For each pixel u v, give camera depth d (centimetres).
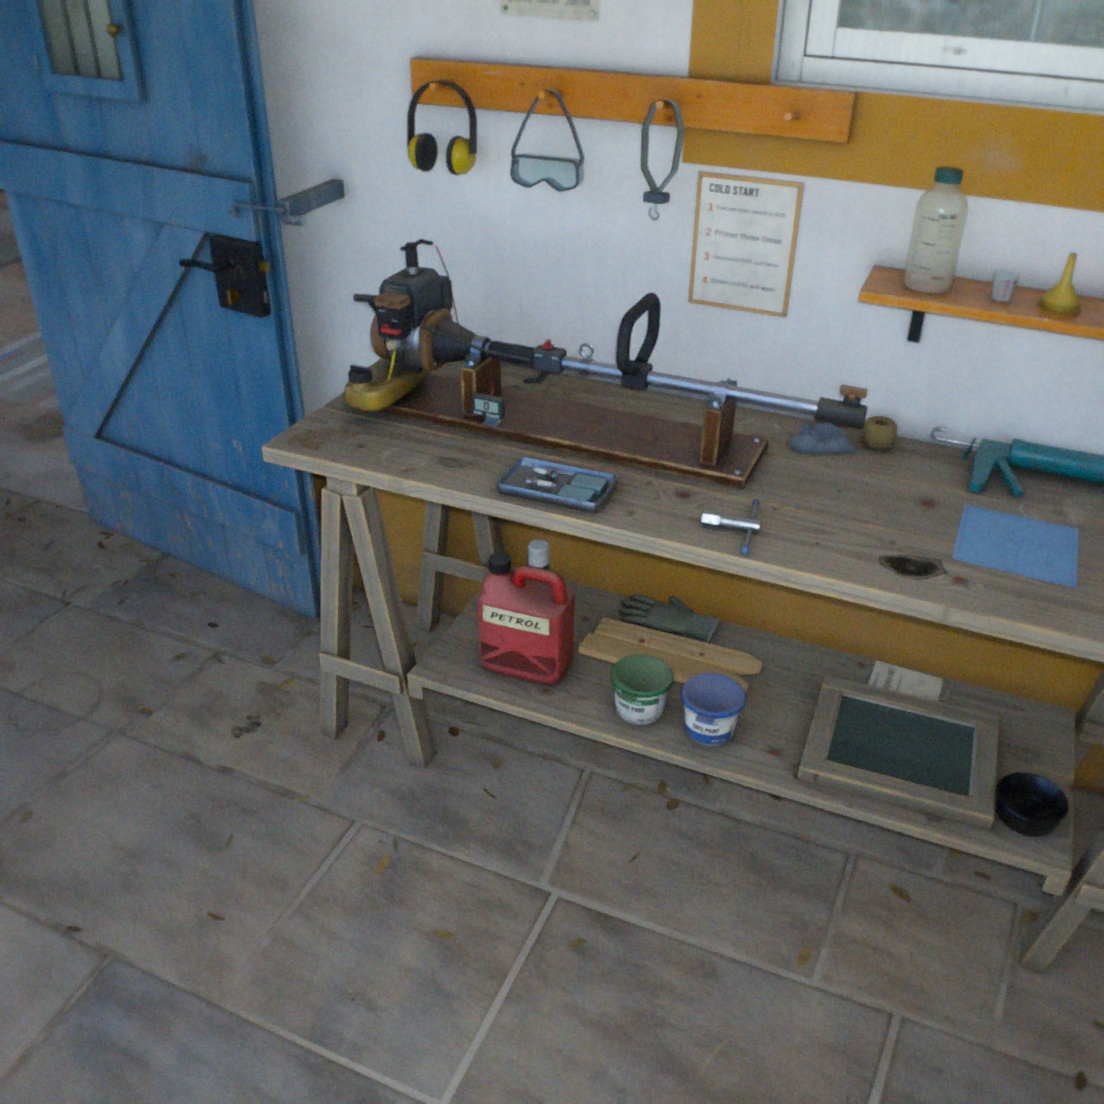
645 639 231.9
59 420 395.7
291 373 248.5
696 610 256.3
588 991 192.6
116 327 271.3
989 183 181.8
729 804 232.7
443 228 231.7
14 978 192.5
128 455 296.9
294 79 227.8
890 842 223.4
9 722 252.6
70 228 265.5
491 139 216.3
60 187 256.7
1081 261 182.1
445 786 236.7
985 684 233.3
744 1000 191.1
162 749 245.5
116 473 305.1
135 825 225.4
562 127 208.8
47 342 296.4
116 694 262.1
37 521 332.9
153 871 214.8
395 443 206.2
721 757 203.1
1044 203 179.7
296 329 263.5
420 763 240.0
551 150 212.3
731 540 176.8
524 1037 184.6
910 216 190.3
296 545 272.7
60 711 256.4
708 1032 185.6
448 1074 178.5
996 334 194.6
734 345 217.5
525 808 231.3
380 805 231.6
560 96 199.6
